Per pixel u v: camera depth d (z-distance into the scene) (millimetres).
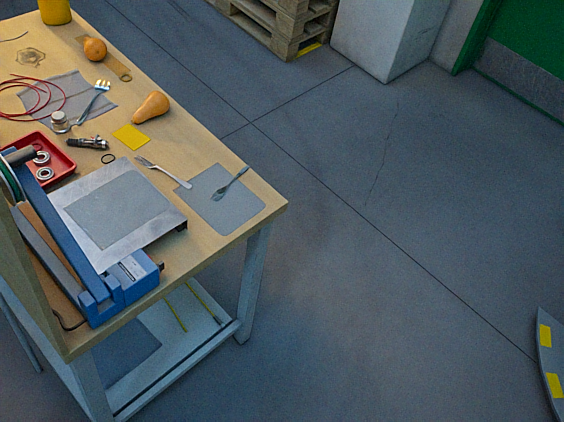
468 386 2071
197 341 1845
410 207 2618
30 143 1408
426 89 3245
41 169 1346
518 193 2785
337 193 2610
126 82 1620
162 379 1747
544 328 2197
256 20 3225
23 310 1829
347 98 3085
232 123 2819
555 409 1983
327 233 2446
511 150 2995
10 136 1421
